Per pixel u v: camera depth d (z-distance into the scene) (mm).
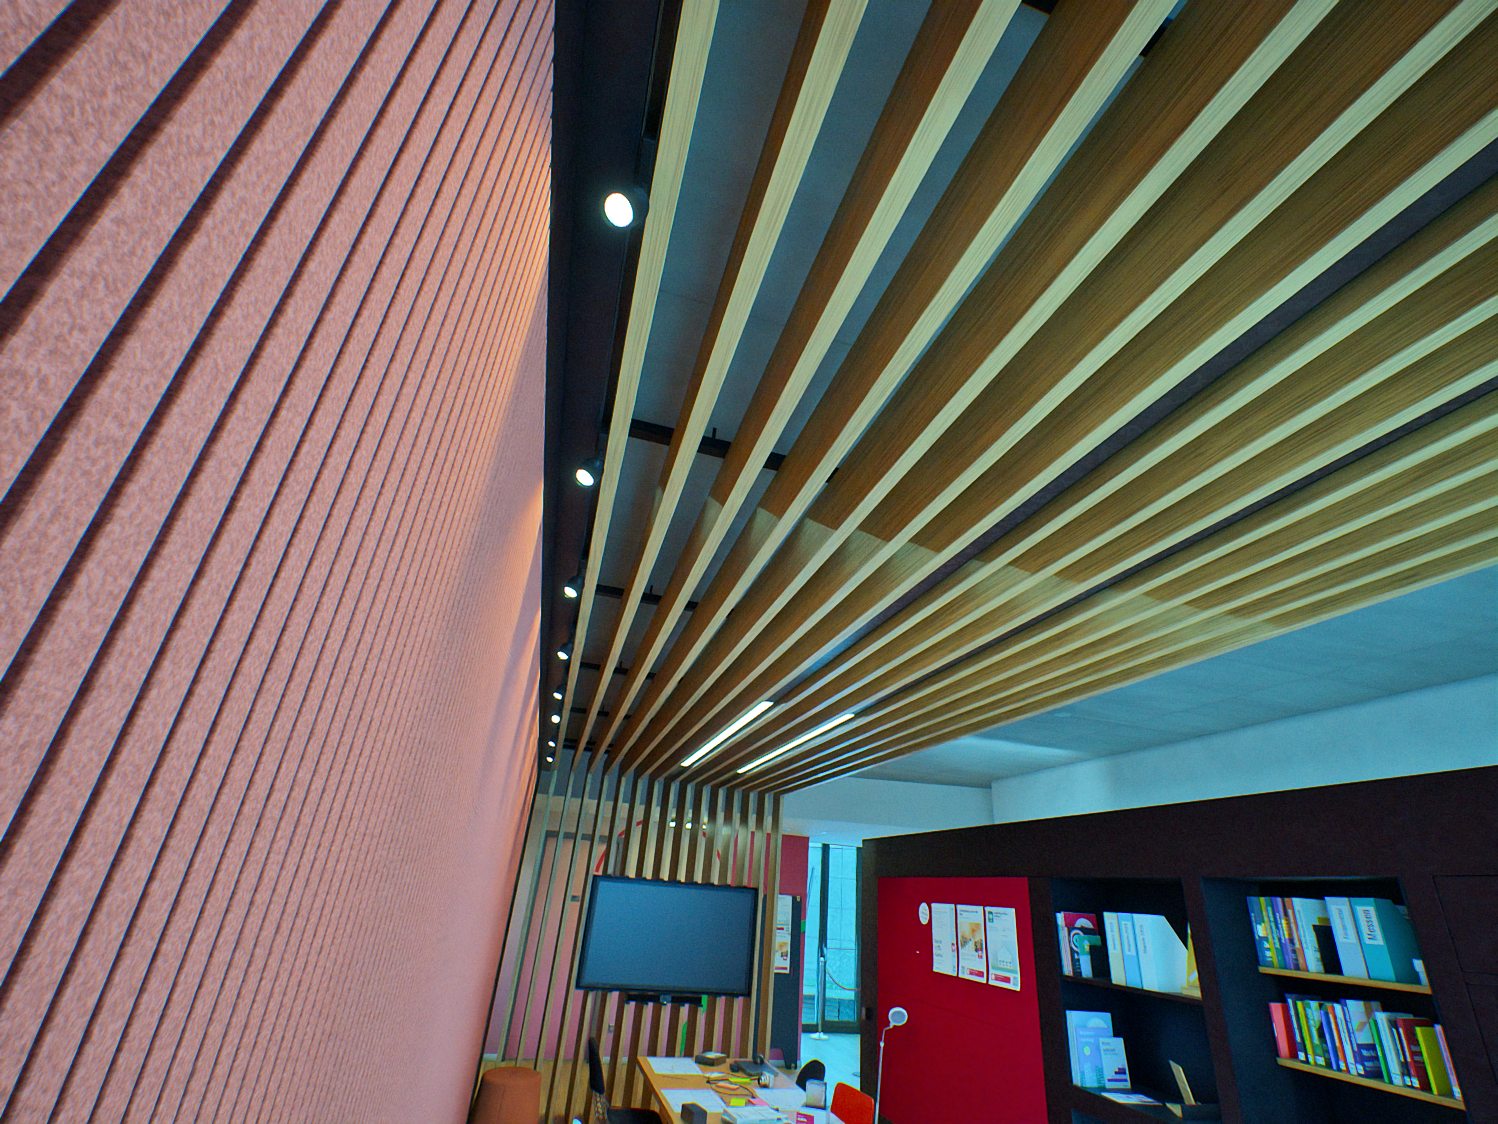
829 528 1913
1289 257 1035
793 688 3378
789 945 8390
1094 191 1015
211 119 198
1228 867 2825
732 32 1038
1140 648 2578
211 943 302
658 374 1749
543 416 1145
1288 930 2797
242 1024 355
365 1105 748
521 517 1118
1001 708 3338
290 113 237
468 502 673
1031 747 5312
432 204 407
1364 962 2497
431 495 528
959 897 4563
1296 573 1895
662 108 876
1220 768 4446
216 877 297
